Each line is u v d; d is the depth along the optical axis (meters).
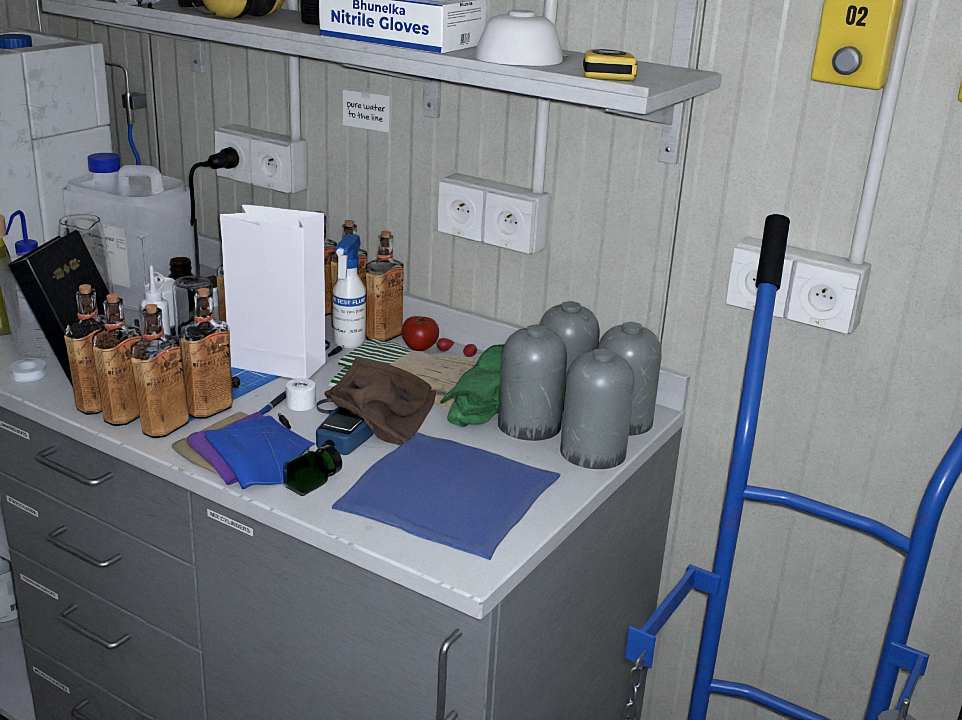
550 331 1.569
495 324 1.821
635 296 1.682
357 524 1.356
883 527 1.323
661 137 1.559
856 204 1.453
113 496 1.616
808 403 1.585
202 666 1.641
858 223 1.441
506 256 1.787
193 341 1.525
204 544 1.531
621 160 1.618
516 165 1.719
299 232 1.611
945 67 1.340
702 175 1.557
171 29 1.654
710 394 1.667
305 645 1.482
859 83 1.353
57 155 1.945
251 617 1.528
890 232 1.441
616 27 1.553
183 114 2.084
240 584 1.517
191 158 2.112
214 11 1.678
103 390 1.529
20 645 2.271
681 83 1.377
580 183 1.668
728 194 1.545
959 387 1.460
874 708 1.383
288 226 1.611
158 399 1.498
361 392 1.535
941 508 1.258
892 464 1.547
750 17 1.447
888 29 1.315
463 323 1.857
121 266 1.907
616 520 1.559
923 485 1.532
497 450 1.545
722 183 1.545
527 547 1.329
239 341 1.718
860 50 1.339
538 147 1.664
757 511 1.691
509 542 1.337
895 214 1.430
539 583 1.370
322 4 1.561
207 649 1.615
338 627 1.431
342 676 1.461
